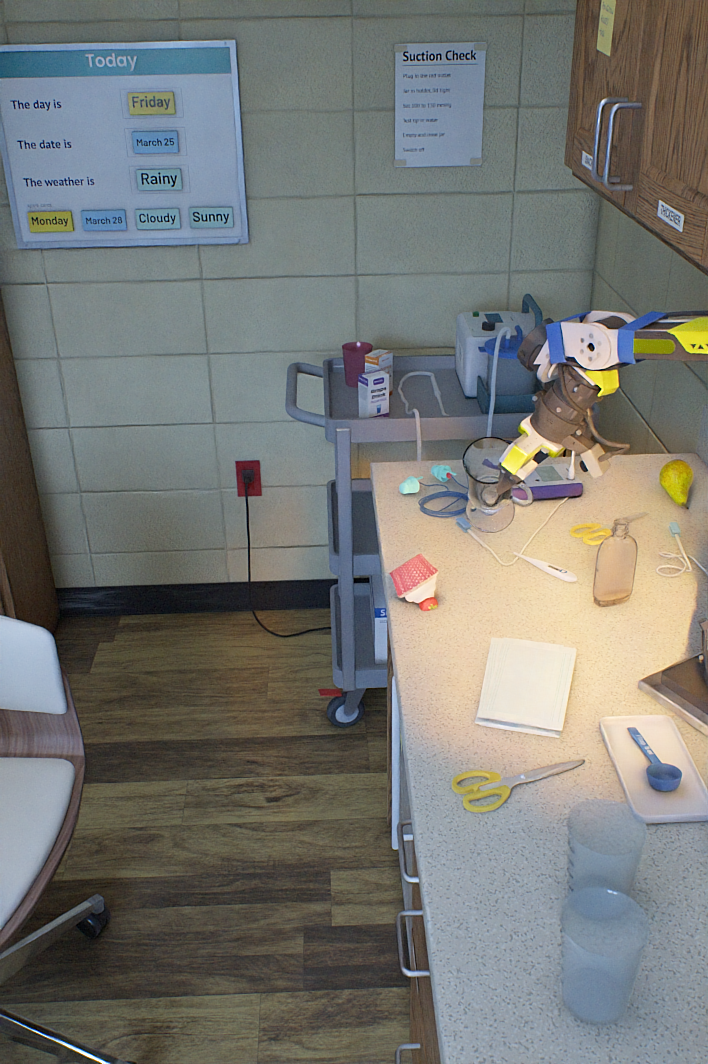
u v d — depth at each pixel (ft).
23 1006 6.431
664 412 7.158
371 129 8.276
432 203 8.572
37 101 8.048
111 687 9.319
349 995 6.461
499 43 8.008
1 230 8.549
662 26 3.850
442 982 3.065
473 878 3.415
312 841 7.618
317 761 8.393
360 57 8.019
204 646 9.866
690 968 3.093
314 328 9.049
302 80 8.083
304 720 8.859
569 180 8.524
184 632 10.084
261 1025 6.287
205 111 8.128
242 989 6.513
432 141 8.321
